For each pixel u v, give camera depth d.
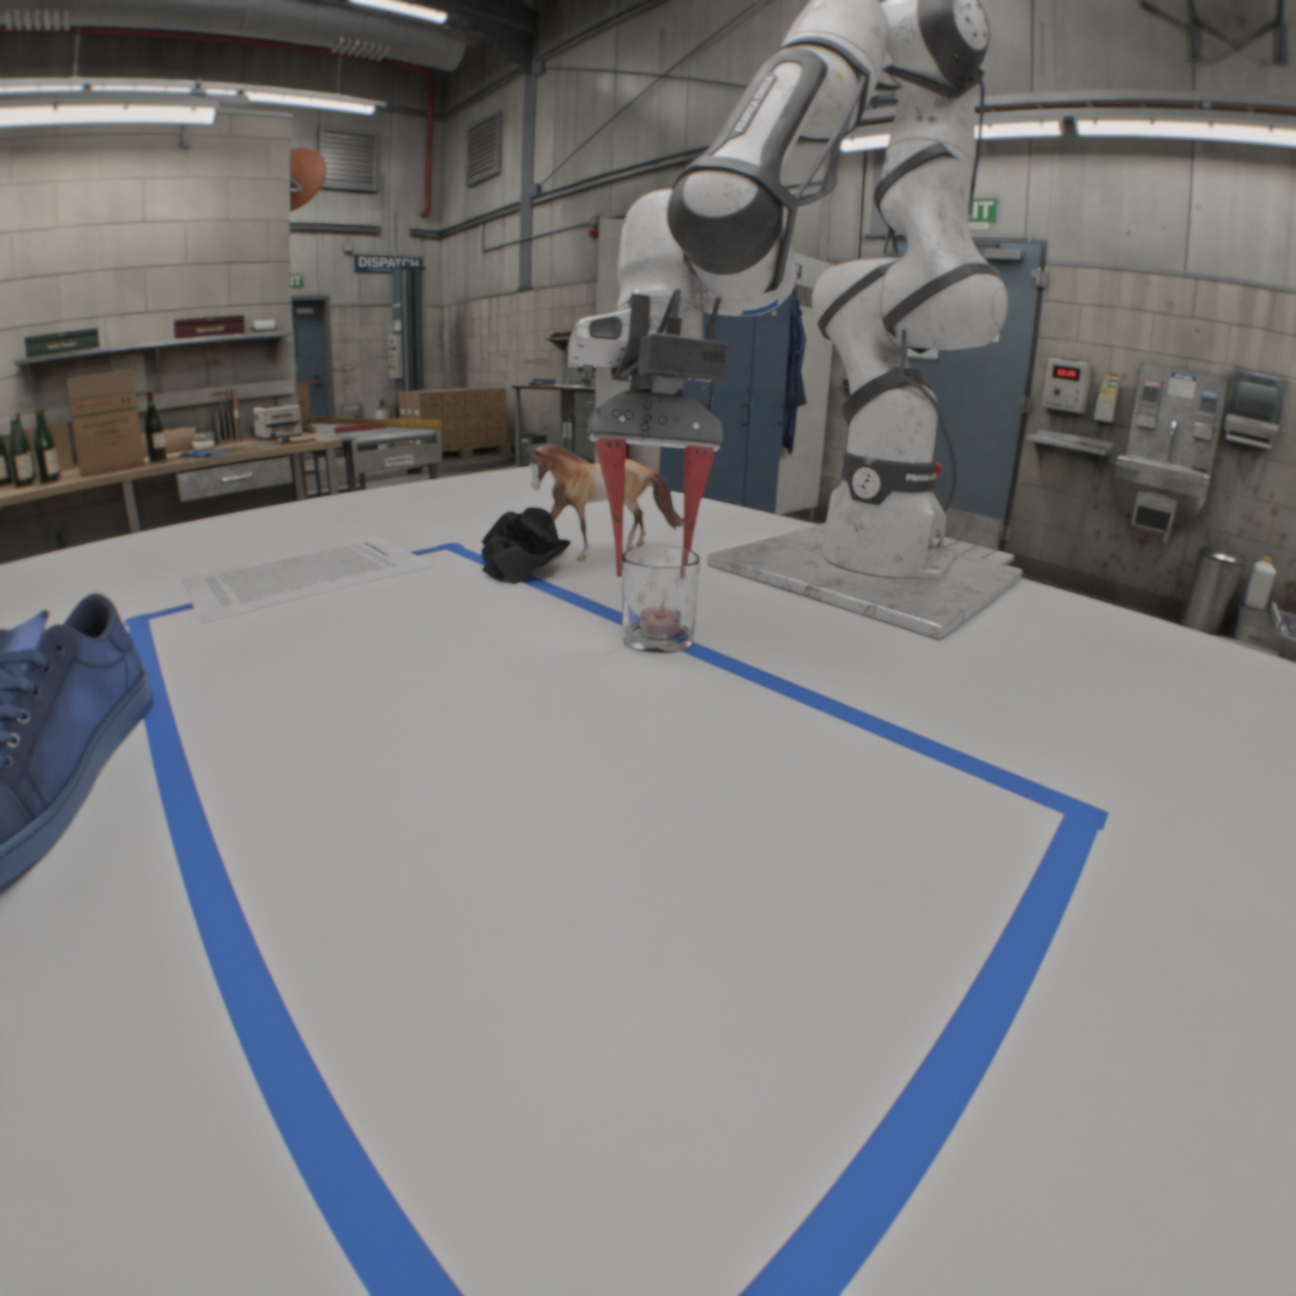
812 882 0.325
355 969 0.254
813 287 4.122
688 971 0.270
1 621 0.578
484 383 7.939
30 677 0.300
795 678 0.547
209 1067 0.195
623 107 5.164
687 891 0.318
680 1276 0.150
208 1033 0.209
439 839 0.342
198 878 0.288
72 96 1.613
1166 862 0.324
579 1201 0.173
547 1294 0.142
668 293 0.563
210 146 2.409
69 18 2.553
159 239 2.425
